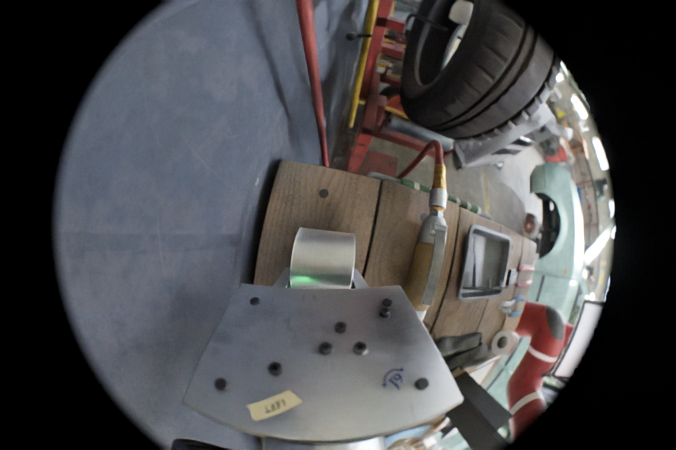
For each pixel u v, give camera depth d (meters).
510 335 0.149
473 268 0.184
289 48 0.121
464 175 1.132
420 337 0.060
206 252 0.116
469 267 0.200
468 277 0.199
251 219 0.198
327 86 0.384
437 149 0.191
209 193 0.108
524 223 0.835
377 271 0.199
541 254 0.634
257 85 0.112
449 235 0.204
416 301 0.163
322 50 0.220
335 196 0.203
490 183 1.140
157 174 0.052
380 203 0.205
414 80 0.284
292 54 0.136
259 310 0.076
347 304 0.087
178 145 0.062
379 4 0.090
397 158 1.116
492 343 0.186
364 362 0.051
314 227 0.201
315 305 0.085
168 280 0.070
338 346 0.060
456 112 0.158
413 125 0.338
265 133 0.171
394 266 0.200
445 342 0.177
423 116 0.233
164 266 0.067
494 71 0.055
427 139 0.354
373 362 0.051
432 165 1.127
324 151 0.307
